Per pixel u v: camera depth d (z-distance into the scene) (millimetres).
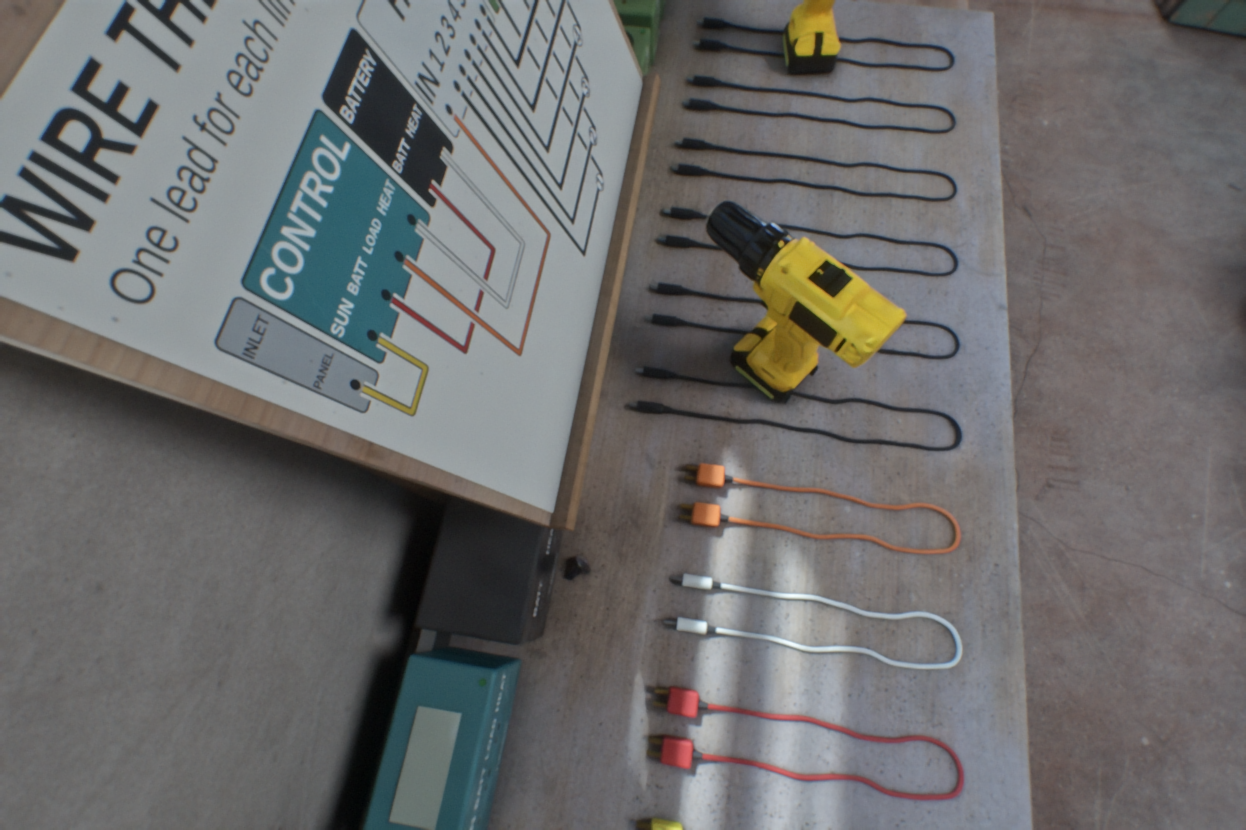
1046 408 1506
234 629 307
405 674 426
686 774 485
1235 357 1540
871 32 750
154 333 173
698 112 713
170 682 270
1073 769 1243
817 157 687
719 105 707
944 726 492
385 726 514
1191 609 1342
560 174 384
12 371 188
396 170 256
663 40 753
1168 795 1224
